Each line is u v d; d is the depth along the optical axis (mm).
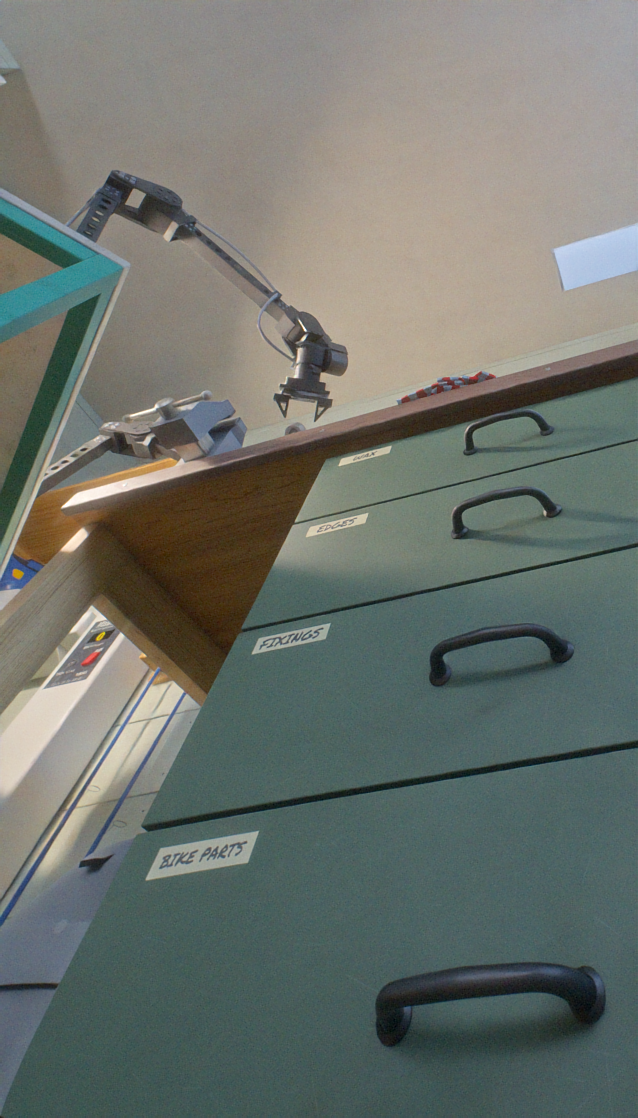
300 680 522
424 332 2495
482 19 1896
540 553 572
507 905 334
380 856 376
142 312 2421
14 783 1176
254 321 2453
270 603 626
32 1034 490
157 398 2646
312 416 2660
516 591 538
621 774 376
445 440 817
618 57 1961
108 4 1858
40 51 1924
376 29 1905
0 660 774
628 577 513
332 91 1999
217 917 375
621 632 467
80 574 910
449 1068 286
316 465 912
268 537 993
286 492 940
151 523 972
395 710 466
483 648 494
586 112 2050
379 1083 289
